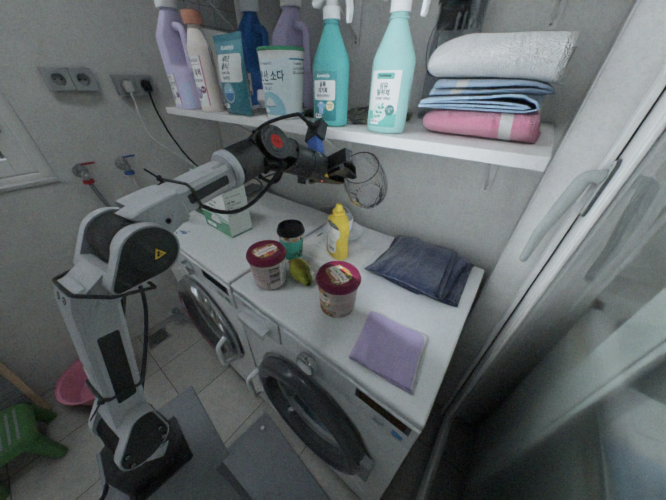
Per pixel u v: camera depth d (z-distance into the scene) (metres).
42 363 1.229
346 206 1.141
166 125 1.276
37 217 1.035
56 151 1.010
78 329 0.247
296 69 0.594
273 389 0.903
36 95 0.920
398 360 0.522
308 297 0.688
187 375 1.354
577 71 0.545
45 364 1.240
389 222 1.033
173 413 0.476
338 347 0.560
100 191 1.165
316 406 0.642
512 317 0.748
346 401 0.603
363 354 0.524
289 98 0.619
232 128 1.411
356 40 0.792
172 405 0.488
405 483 0.992
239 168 0.352
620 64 0.455
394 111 0.458
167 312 1.667
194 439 0.442
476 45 0.371
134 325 1.523
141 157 1.242
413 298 0.686
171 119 1.284
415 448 1.086
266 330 0.698
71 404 1.124
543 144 0.403
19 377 1.130
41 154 1.001
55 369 1.281
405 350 0.541
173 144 1.333
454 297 0.669
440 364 0.526
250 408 1.218
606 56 0.471
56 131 0.991
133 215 0.255
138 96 1.148
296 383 0.675
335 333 0.591
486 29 0.603
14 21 0.830
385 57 0.422
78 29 0.941
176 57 0.824
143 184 1.291
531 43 0.334
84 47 0.969
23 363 1.171
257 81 0.925
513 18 0.568
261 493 0.959
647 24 0.420
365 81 0.836
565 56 0.321
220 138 1.522
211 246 0.900
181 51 0.829
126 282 0.251
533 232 0.610
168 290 1.616
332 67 0.491
